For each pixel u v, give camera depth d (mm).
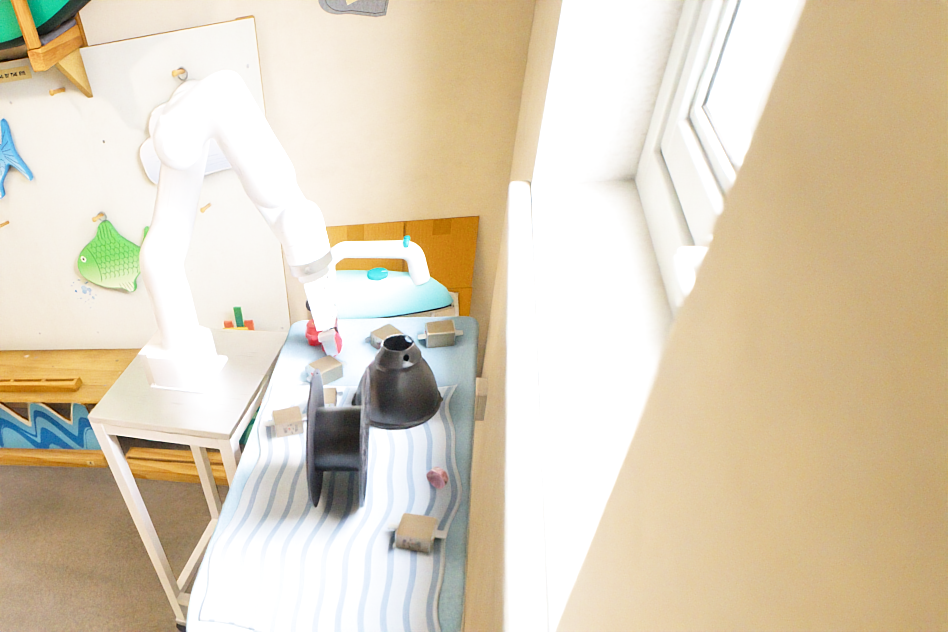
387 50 1477
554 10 957
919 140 148
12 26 1461
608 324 772
